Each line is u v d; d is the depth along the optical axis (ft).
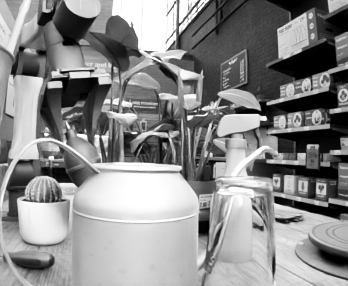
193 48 22.381
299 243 1.744
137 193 0.859
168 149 2.441
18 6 20.327
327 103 9.505
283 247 1.744
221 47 18.323
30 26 2.004
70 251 1.604
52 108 1.372
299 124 9.186
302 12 10.659
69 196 3.592
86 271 0.856
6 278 1.158
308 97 9.039
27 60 2.177
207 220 1.958
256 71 14.337
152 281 0.826
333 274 1.247
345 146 7.346
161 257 0.840
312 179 8.714
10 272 1.227
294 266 1.416
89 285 0.847
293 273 1.332
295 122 9.397
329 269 1.303
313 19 8.366
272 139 12.865
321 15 8.361
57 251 1.585
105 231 0.834
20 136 2.159
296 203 10.870
